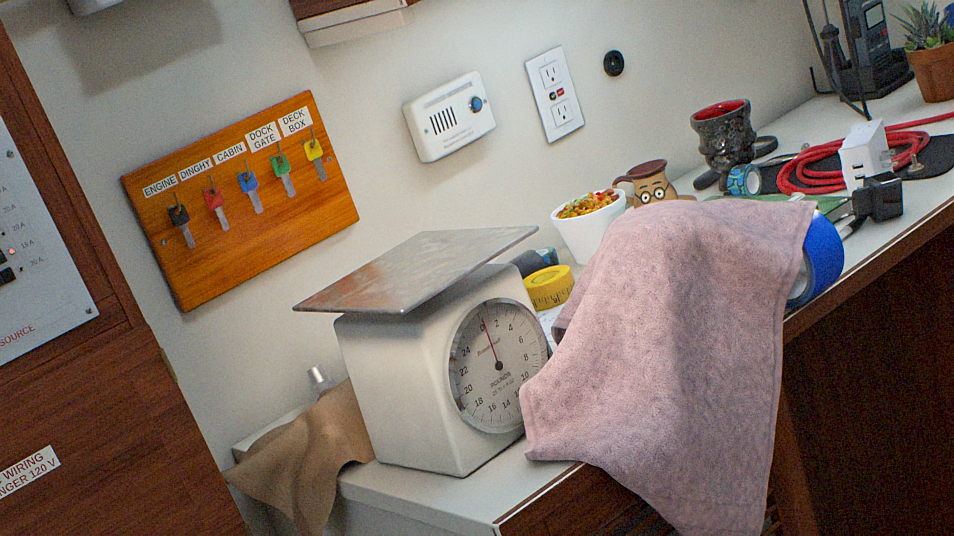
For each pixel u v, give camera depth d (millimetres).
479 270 1278
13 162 1266
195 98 1477
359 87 1599
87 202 1321
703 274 1267
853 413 1982
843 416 2002
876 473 2014
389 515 1340
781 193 1707
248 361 1579
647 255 1241
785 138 1933
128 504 1389
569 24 1773
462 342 1230
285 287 1590
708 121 1718
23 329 1302
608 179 1868
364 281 1286
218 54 1483
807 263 1305
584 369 1246
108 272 1347
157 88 1448
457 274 1193
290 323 1604
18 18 1346
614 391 1254
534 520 1179
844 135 1840
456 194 1715
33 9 1354
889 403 1914
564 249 1826
